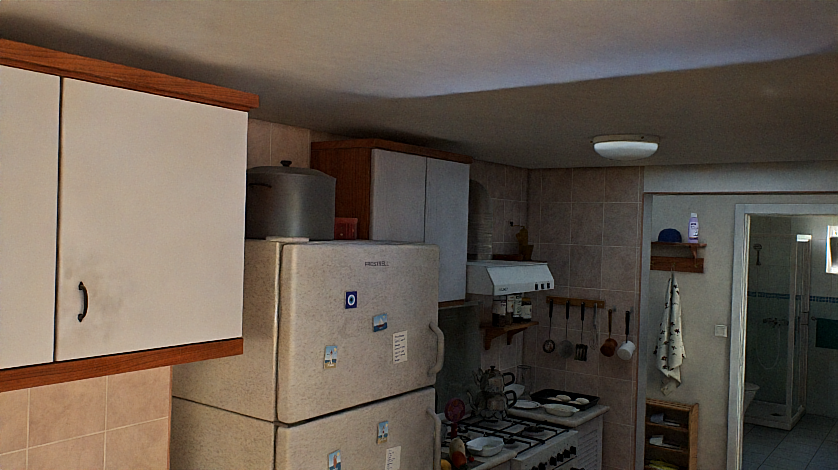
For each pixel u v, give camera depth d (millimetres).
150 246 1657
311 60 1690
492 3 1225
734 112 2224
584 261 4201
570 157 3685
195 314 1762
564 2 1209
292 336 1956
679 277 5601
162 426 2078
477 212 3545
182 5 1294
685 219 5578
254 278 2041
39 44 1626
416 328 2410
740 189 3706
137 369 1641
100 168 1555
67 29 1488
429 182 3017
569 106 2199
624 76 1761
